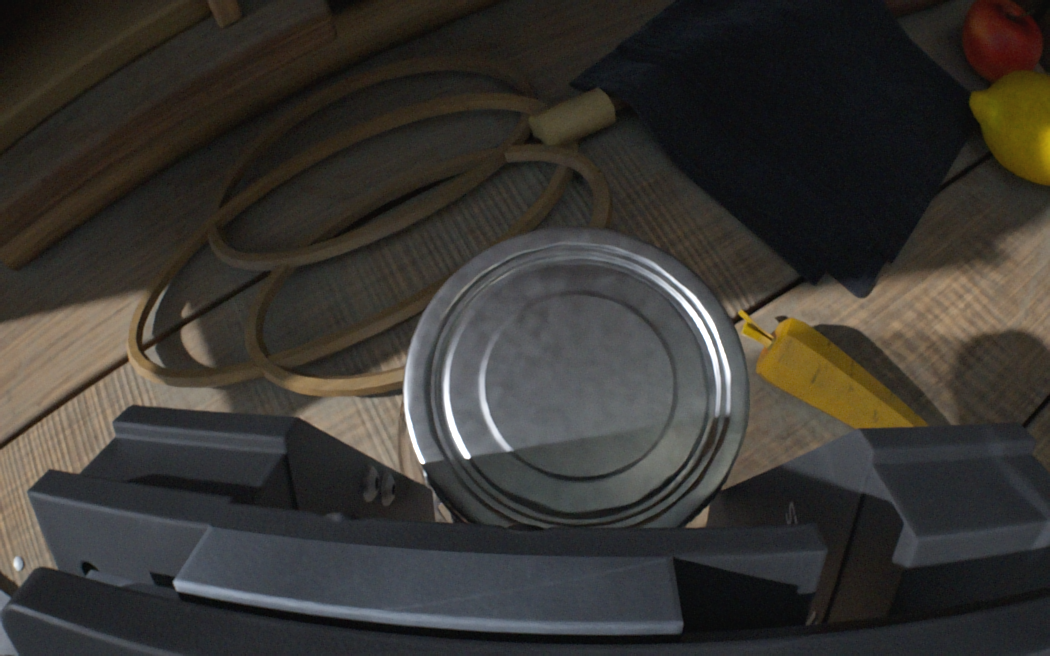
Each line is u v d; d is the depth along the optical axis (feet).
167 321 1.088
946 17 1.414
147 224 1.149
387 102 1.243
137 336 1.034
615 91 1.171
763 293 1.138
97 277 1.111
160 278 1.074
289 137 1.214
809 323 1.121
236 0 0.709
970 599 0.210
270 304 1.105
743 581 0.184
